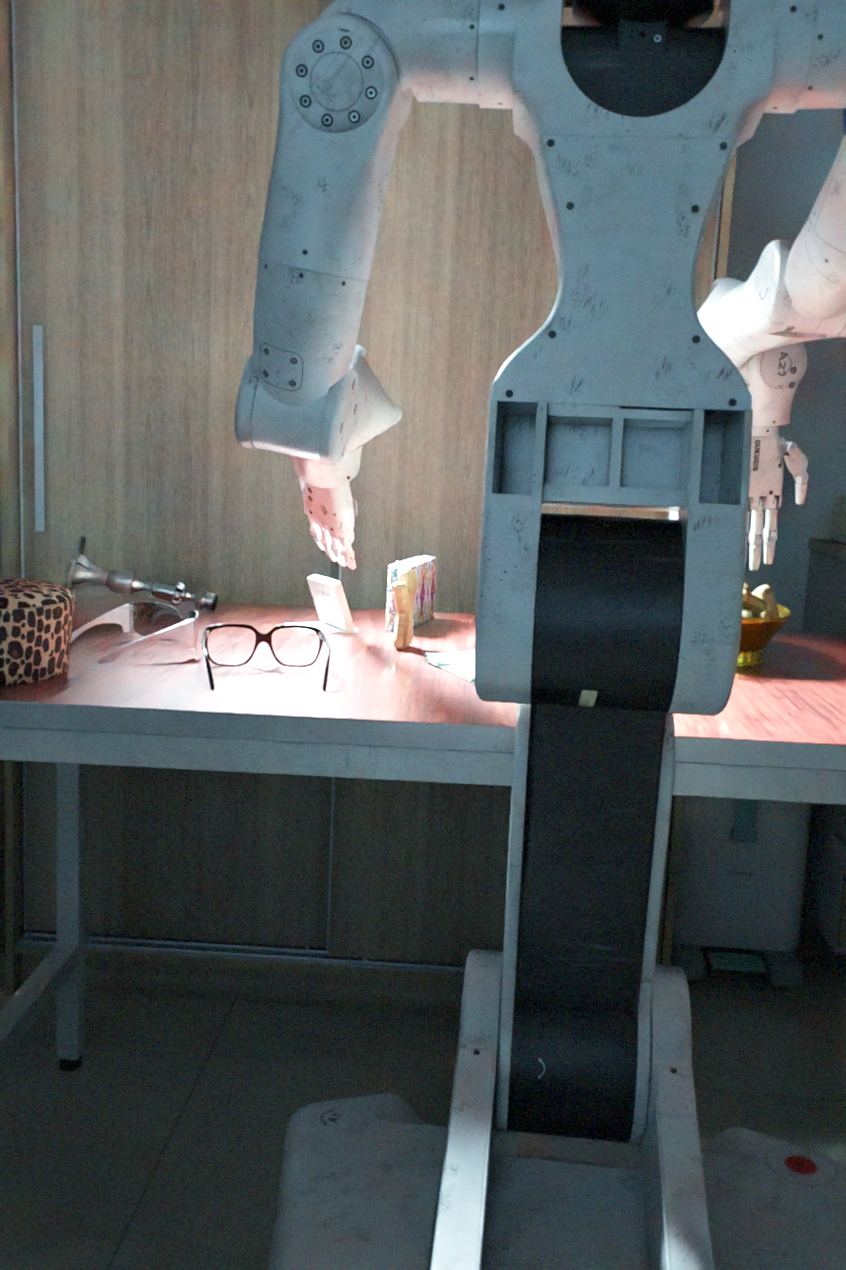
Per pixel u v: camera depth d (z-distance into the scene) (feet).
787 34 3.027
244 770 3.979
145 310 6.928
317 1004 7.507
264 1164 5.887
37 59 6.749
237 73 6.701
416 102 6.570
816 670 5.134
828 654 5.552
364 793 7.191
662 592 3.017
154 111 6.757
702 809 8.045
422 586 5.827
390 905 7.291
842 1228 3.601
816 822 8.385
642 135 3.061
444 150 6.600
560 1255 3.311
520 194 6.614
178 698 4.079
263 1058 6.860
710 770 3.923
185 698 4.084
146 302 6.921
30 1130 6.091
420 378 6.796
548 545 3.089
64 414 7.046
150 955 7.390
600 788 3.306
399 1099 4.234
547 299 6.692
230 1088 6.539
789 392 5.026
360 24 3.121
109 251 6.888
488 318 6.725
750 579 9.038
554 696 3.171
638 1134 3.542
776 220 8.636
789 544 8.983
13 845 7.336
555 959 3.498
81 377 7.007
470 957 3.729
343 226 3.228
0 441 6.945
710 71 3.066
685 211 3.059
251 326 6.909
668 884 7.138
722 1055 7.132
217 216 6.825
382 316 6.754
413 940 7.317
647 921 3.455
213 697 4.117
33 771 7.396
